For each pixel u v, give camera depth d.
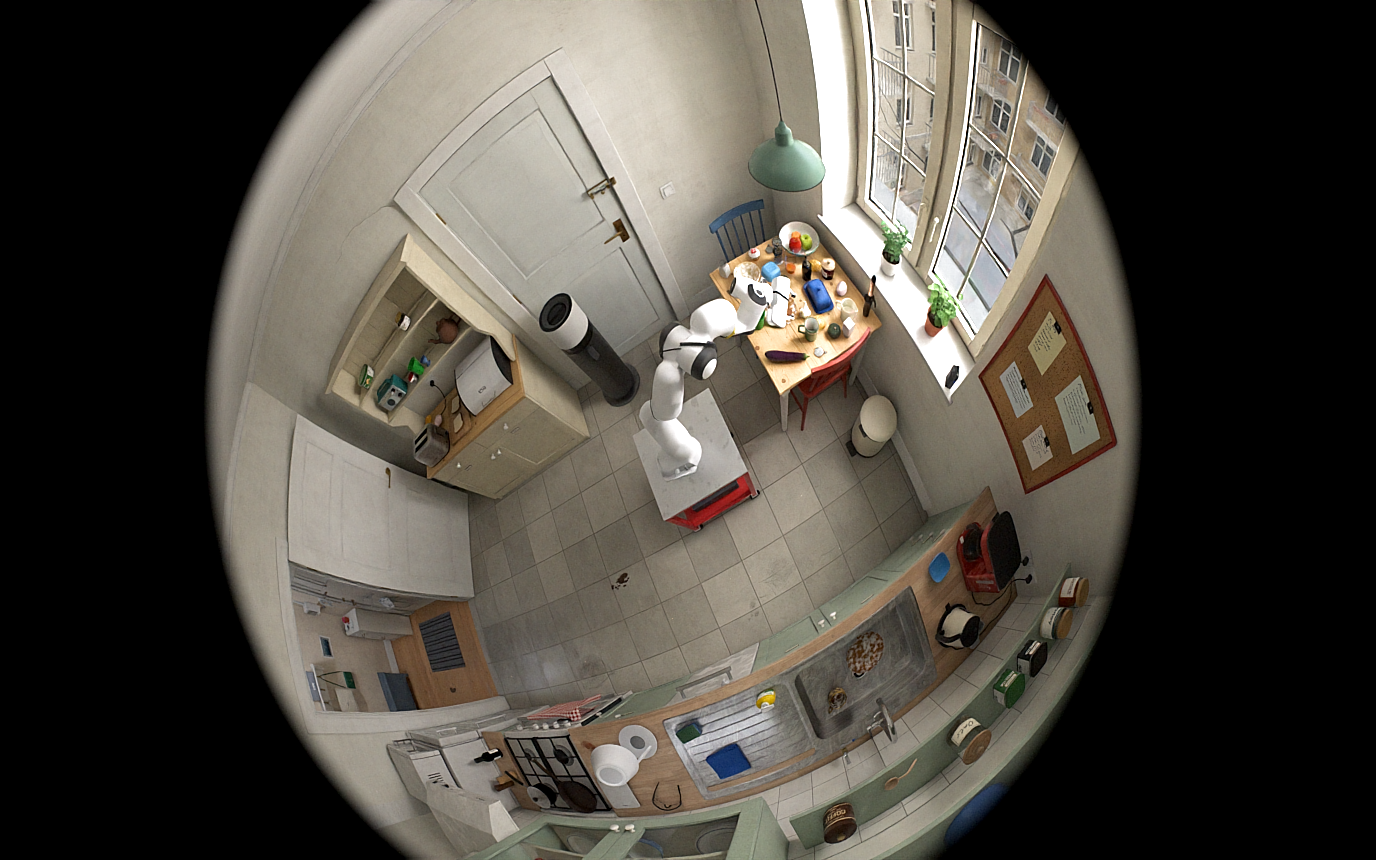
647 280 2.385
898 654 1.132
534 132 1.249
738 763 1.041
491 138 1.152
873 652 1.181
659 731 1.203
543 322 1.976
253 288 0.354
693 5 0.914
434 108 0.835
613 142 1.485
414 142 0.900
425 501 2.440
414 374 1.738
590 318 2.426
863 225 1.620
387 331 1.531
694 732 1.141
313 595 1.446
